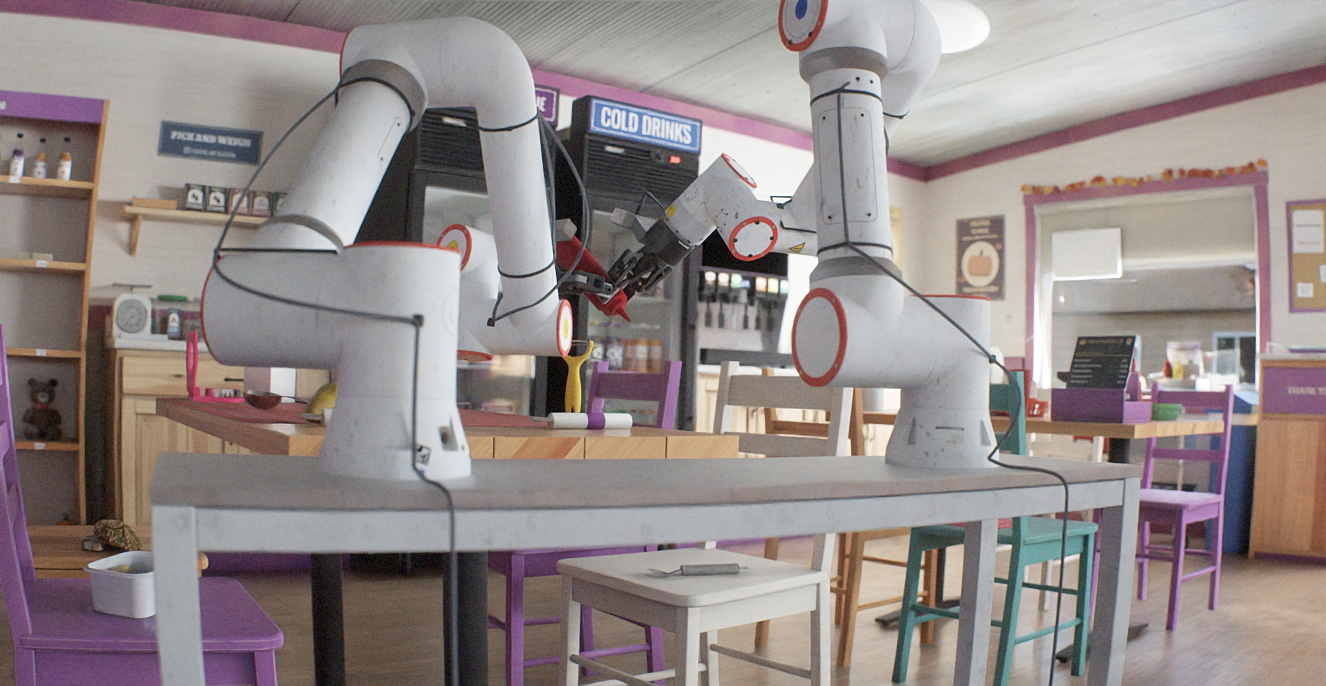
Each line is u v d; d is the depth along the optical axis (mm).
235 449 3638
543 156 4256
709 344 5258
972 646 1468
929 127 6178
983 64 5100
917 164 7007
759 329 5414
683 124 4706
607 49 4871
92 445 3667
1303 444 4294
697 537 926
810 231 1559
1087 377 2912
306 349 911
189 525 705
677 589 1804
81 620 1192
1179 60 4880
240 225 4033
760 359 5188
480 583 1603
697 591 1792
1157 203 5651
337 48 4362
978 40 4586
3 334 1340
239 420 1440
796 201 1549
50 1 3442
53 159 3508
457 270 943
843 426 2058
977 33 4483
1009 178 6508
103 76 3657
